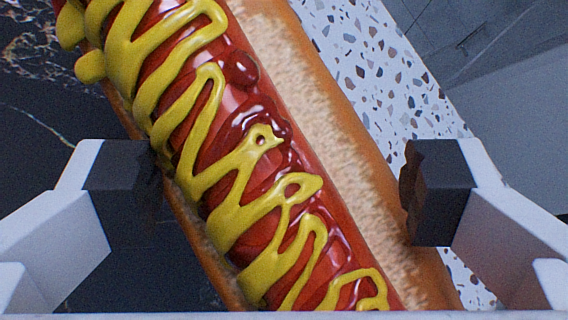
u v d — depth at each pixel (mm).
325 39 519
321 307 89
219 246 96
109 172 91
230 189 91
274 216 91
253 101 91
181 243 366
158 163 112
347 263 93
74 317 59
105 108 354
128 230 95
